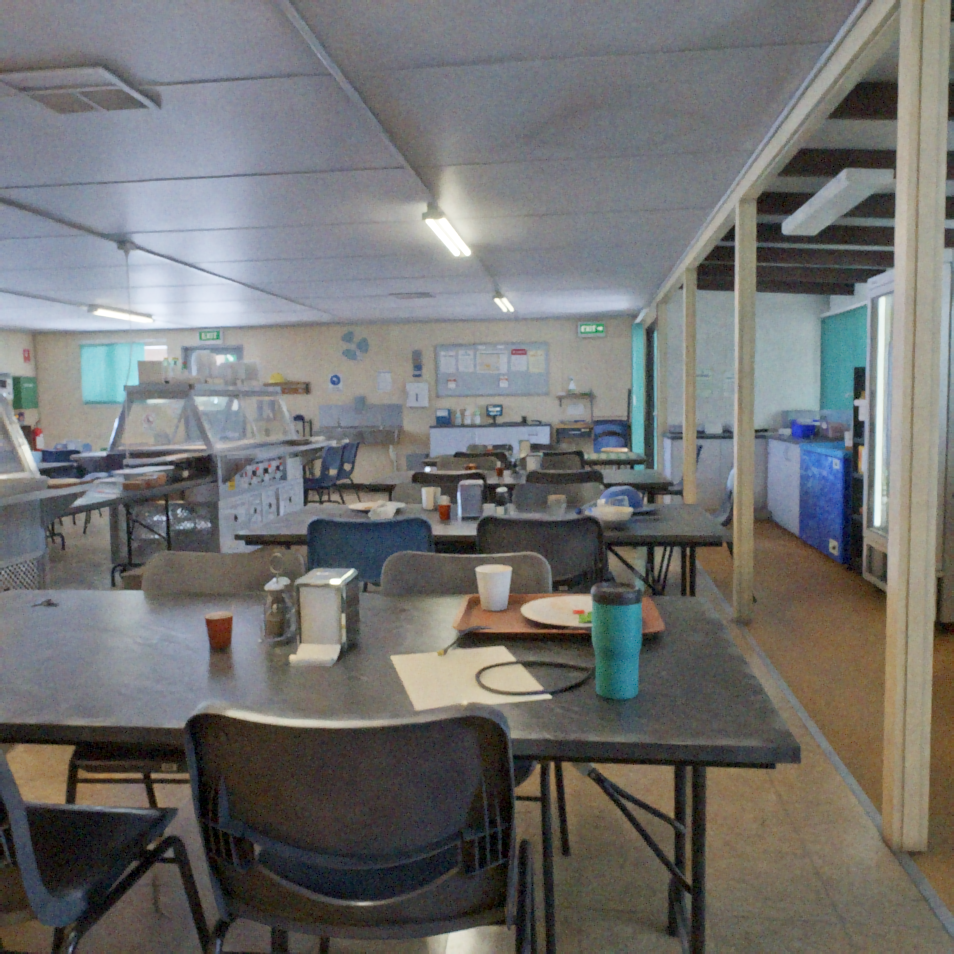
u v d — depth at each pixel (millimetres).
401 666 1553
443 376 11888
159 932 1994
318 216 5125
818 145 3956
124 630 1840
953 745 2971
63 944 1269
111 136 3545
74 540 7921
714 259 6551
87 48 2671
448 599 2074
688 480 6877
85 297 8701
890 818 2302
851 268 7232
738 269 4471
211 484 5837
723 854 2290
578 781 2743
